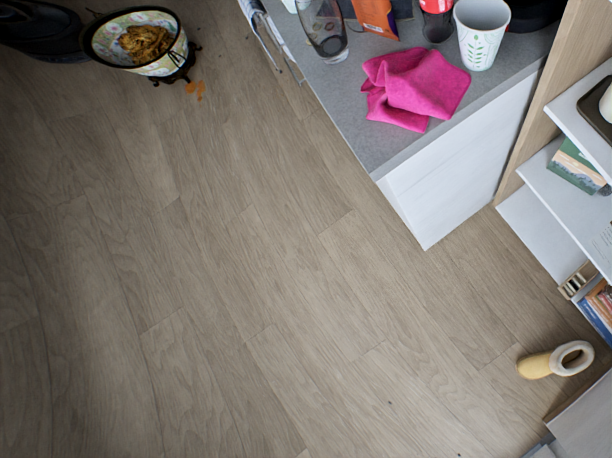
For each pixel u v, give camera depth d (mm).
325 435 1082
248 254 1322
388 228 1391
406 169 599
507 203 1349
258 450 1055
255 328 1214
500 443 1101
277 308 1254
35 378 1143
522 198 1357
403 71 542
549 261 1278
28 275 1258
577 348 1111
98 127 1502
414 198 753
